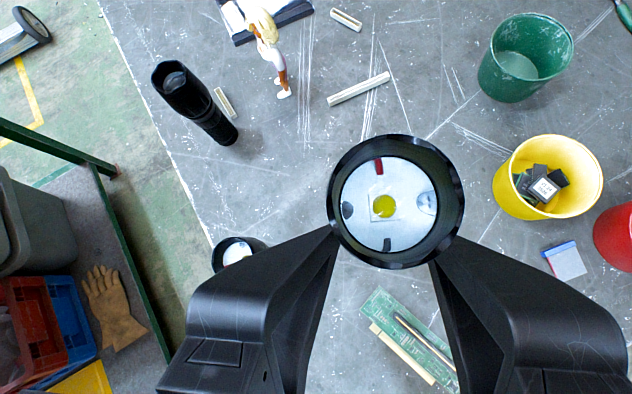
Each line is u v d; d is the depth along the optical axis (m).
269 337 0.075
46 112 1.542
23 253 0.929
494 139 0.398
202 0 0.492
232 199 0.415
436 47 0.434
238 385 0.064
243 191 0.416
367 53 0.442
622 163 0.376
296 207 0.404
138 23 0.494
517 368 0.063
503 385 0.068
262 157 0.424
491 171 0.389
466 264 0.090
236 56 0.463
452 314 0.106
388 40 0.444
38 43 1.643
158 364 1.062
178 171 0.431
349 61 0.442
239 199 0.414
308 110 0.432
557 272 0.354
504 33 0.386
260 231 0.402
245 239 0.259
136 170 1.423
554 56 0.377
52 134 1.510
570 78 0.405
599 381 0.060
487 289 0.075
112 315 1.078
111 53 1.581
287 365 0.100
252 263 0.093
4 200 0.961
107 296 1.084
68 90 1.558
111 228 1.186
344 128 0.421
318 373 0.359
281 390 0.085
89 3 1.668
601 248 0.350
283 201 0.407
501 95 0.393
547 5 0.431
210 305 0.075
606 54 0.408
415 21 0.446
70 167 1.268
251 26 0.336
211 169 0.427
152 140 1.449
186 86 0.301
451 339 0.105
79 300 1.121
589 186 0.328
